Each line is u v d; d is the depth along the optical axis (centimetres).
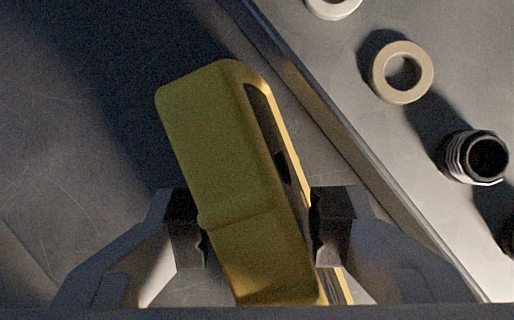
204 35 14.9
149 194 15.0
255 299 8.6
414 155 14.8
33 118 14.8
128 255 7.8
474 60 14.8
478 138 13.2
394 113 14.8
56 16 14.7
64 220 14.9
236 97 8.2
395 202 12.5
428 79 14.2
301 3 14.6
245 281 8.7
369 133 14.7
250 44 14.9
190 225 8.9
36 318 5.6
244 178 8.3
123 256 7.7
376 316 5.5
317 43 14.6
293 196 11.2
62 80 14.8
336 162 15.1
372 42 14.7
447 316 5.5
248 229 8.5
